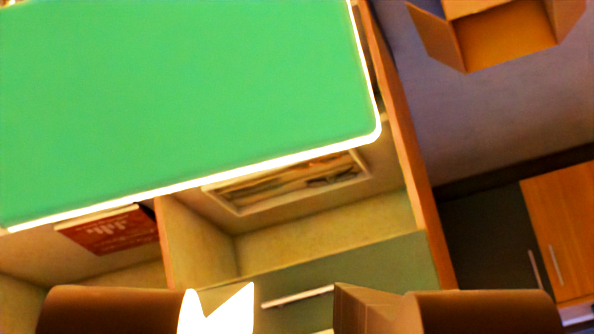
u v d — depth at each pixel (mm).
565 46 2974
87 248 2485
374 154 2345
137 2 1047
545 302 134
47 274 2696
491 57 2575
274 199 2461
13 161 1028
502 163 3908
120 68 1034
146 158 1010
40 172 1022
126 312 131
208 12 1035
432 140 3498
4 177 1025
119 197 1012
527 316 132
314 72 1007
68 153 1022
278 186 2380
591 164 3805
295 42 1016
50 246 2482
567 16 2436
